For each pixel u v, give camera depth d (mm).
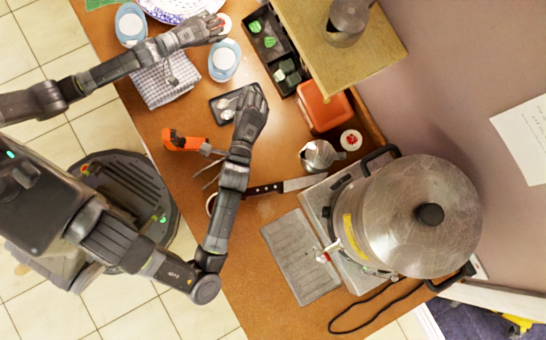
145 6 1580
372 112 1553
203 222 1549
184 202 1552
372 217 1083
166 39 1451
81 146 2436
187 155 1572
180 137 1519
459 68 1039
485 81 982
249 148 1339
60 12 2516
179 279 1286
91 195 1127
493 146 1063
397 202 1082
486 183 1158
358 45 1180
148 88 1521
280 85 1624
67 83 1426
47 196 1071
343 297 1555
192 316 2375
